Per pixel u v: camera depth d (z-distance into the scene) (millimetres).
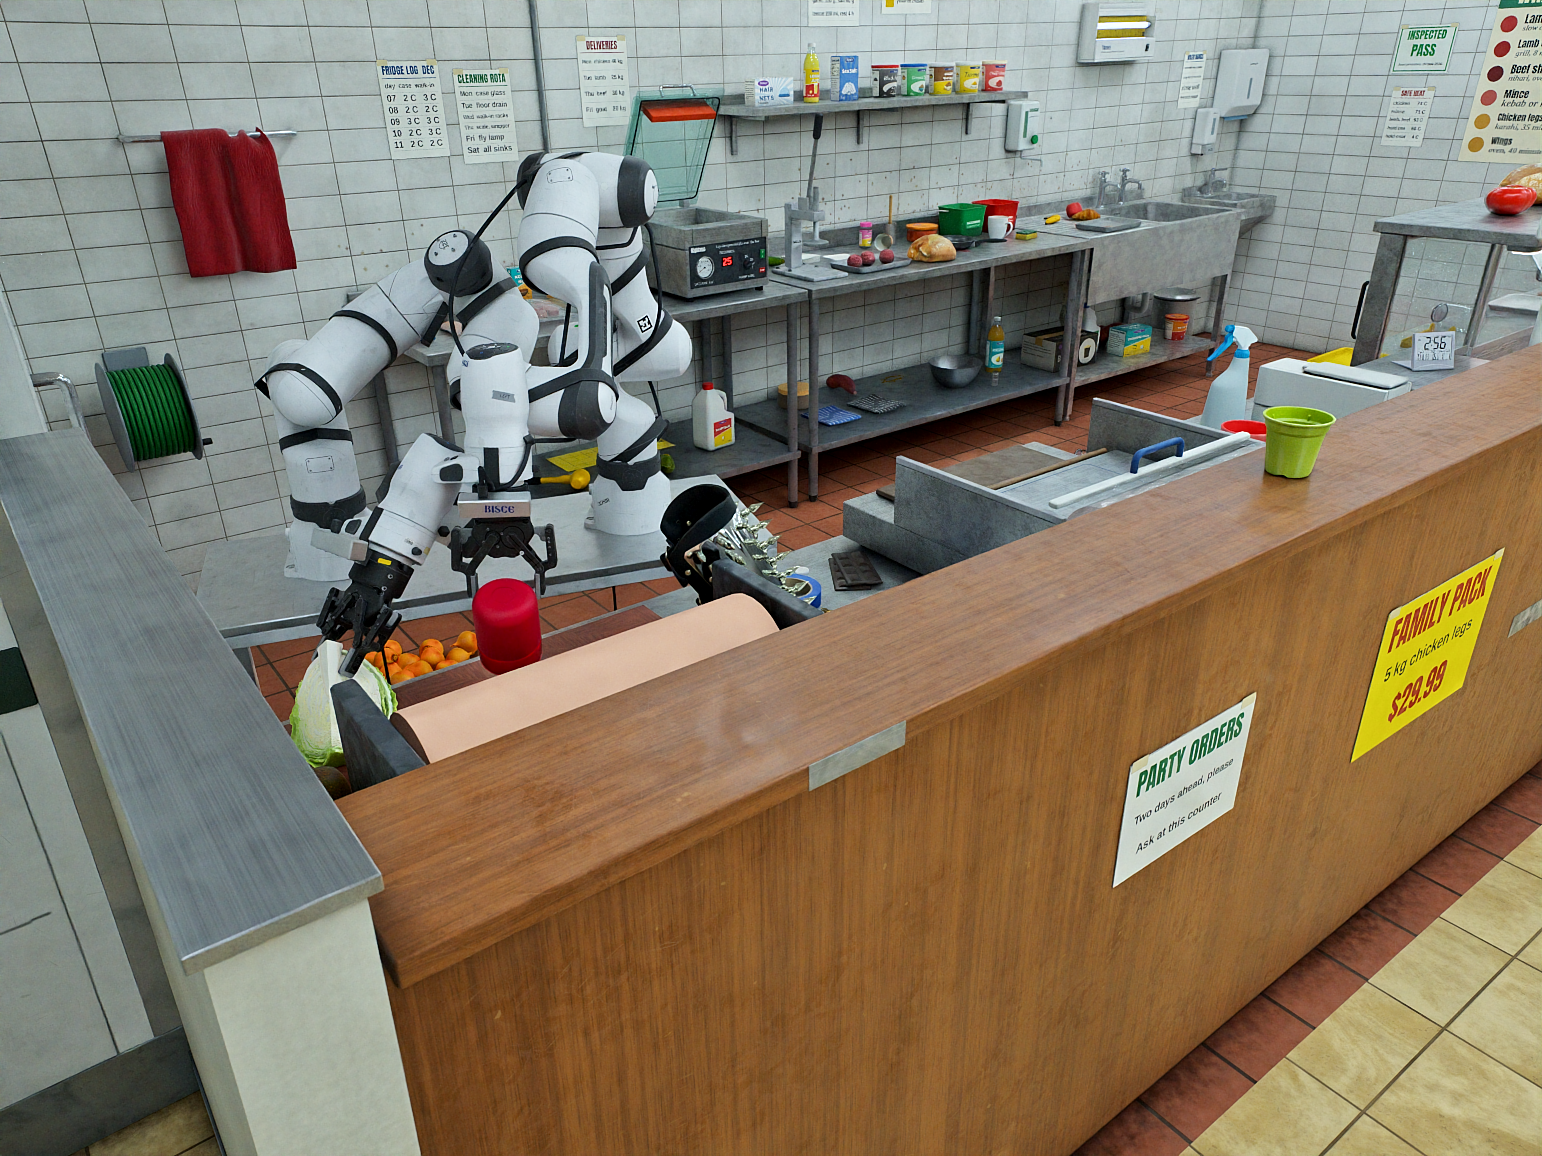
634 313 1888
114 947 1899
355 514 1898
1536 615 2355
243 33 3444
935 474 1830
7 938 1789
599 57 4140
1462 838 2677
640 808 938
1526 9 5461
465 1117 964
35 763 1722
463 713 1220
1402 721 2083
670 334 1935
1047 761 1360
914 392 5238
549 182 1579
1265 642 1619
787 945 1164
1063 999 1615
